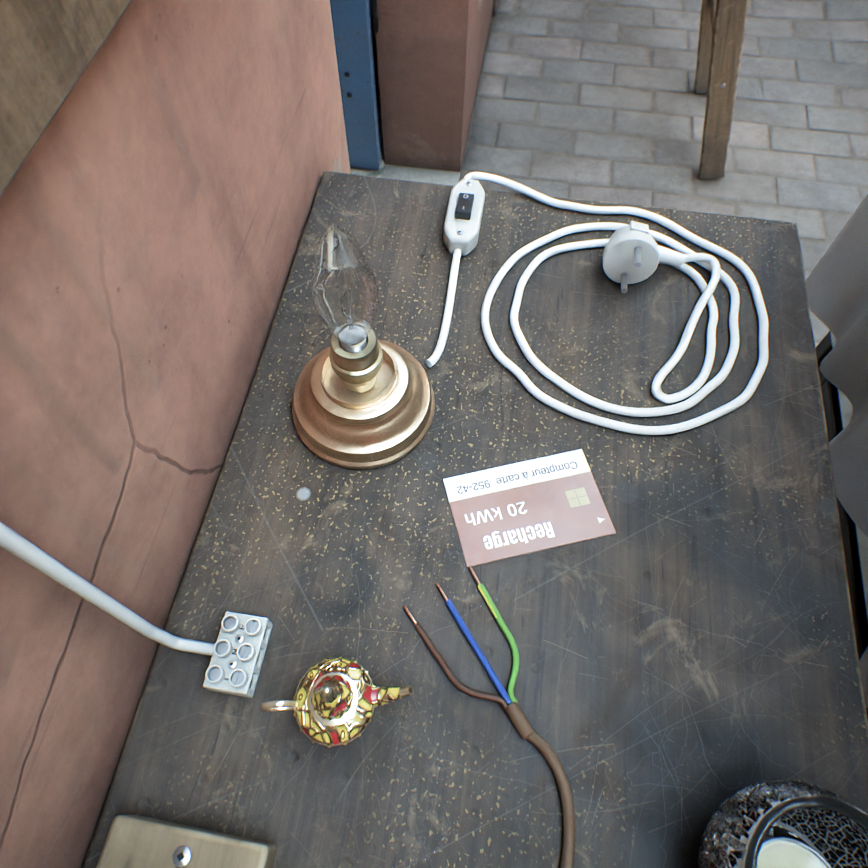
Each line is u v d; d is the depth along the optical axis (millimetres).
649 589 360
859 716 329
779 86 1925
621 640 347
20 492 229
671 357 425
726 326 445
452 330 446
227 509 384
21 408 224
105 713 308
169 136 293
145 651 340
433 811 311
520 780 317
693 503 384
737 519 379
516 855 302
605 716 330
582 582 362
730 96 1533
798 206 1694
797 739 324
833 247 571
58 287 234
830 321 595
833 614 353
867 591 510
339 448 384
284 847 304
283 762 321
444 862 301
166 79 284
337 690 294
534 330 445
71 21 197
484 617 353
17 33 178
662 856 301
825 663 341
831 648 345
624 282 447
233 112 354
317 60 478
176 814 310
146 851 285
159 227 296
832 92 1911
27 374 225
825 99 1897
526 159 1781
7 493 223
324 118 514
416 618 353
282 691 336
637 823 308
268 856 287
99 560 285
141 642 335
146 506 319
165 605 356
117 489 292
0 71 173
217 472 399
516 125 1848
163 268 304
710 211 1685
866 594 511
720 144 1640
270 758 322
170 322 317
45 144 217
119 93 253
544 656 344
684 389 416
